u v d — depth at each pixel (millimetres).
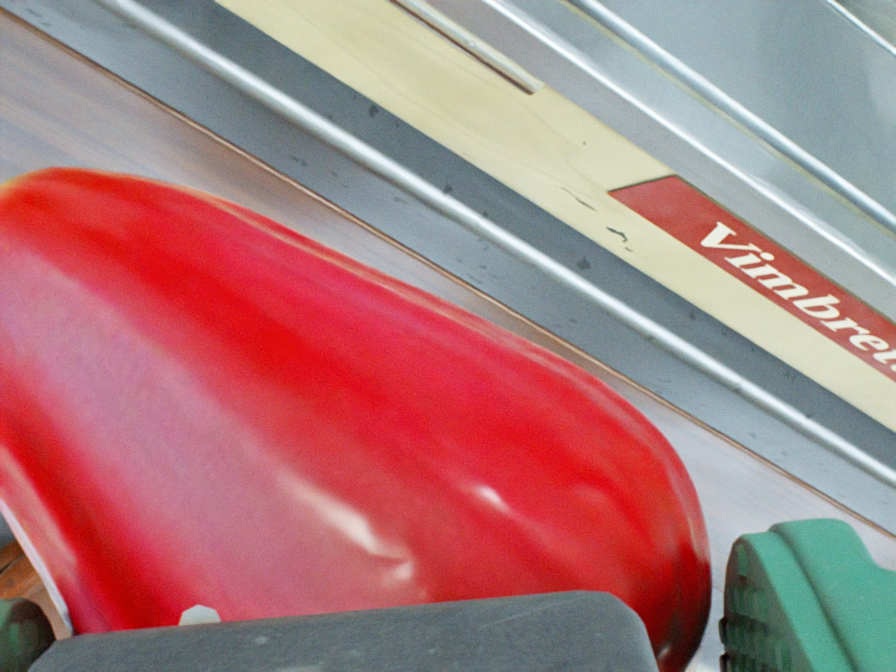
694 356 389
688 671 155
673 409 428
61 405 147
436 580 133
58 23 336
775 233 296
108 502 143
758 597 140
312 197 378
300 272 154
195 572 138
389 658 76
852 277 301
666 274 358
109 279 150
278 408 141
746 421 414
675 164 285
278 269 153
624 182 322
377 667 76
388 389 143
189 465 141
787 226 291
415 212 362
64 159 418
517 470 139
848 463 416
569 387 151
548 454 140
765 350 399
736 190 285
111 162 406
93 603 146
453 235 367
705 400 411
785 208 286
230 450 140
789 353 376
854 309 337
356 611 81
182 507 140
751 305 357
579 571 135
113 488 143
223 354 145
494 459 139
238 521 138
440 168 355
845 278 303
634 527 140
